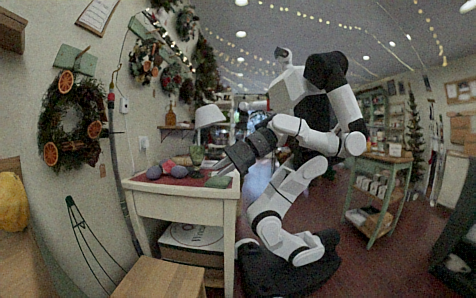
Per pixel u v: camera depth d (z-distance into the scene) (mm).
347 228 1195
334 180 2811
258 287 555
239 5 1350
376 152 962
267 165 4469
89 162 352
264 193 725
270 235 595
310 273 626
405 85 1592
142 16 592
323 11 1179
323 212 1622
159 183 594
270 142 476
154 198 586
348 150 405
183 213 584
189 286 364
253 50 2497
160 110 1003
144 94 789
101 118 399
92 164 363
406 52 731
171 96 1168
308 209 1748
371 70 2273
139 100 747
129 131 680
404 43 532
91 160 355
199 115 865
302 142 480
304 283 560
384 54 1441
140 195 589
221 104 2547
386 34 872
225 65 3217
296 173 608
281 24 1658
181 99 1395
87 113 370
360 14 883
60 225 207
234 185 611
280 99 635
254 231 618
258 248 889
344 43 1727
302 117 572
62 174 283
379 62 1800
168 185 579
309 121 566
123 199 520
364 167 3002
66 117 302
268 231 591
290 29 1742
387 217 826
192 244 683
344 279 578
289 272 671
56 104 205
